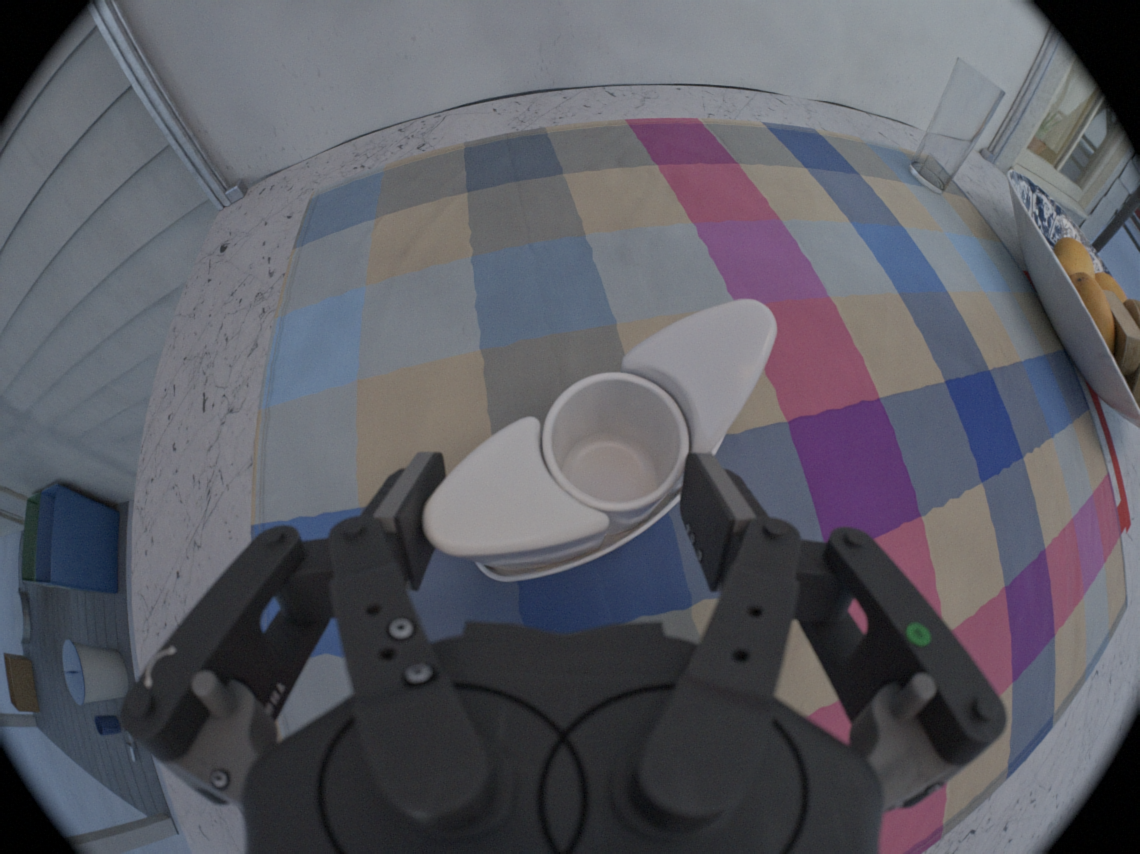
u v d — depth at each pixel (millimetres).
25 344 318
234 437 208
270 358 225
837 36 239
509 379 207
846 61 272
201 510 192
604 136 285
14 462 571
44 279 266
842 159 278
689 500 117
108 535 1032
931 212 255
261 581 61
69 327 380
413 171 283
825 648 69
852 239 236
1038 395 183
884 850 95
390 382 211
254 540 72
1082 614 113
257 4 143
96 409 609
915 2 151
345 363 218
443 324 221
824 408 192
